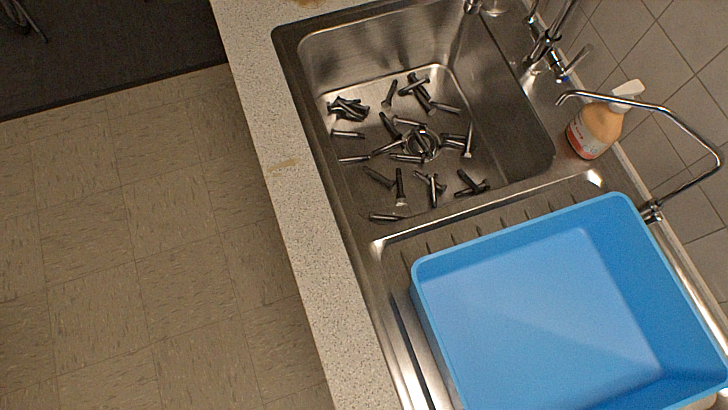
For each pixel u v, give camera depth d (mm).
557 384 679
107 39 1987
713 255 703
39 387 1489
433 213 769
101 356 1527
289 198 775
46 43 1972
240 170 1780
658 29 673
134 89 1900
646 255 653
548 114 843
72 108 1861
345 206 770
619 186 794
